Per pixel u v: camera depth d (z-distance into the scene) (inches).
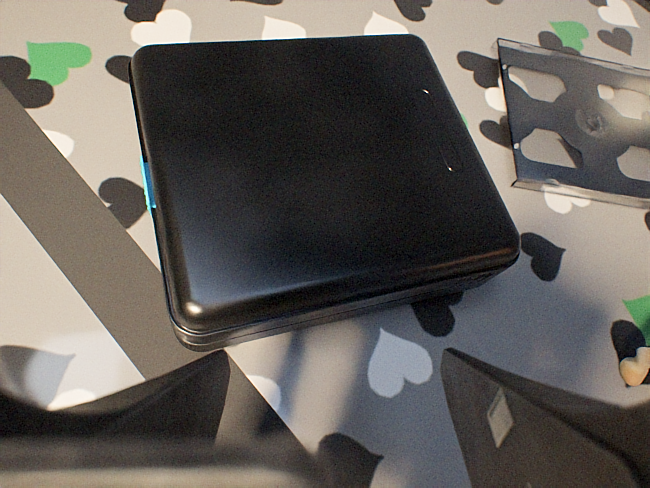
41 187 9.21
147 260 9.00
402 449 8.45
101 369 8.02
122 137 10.07
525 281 10.56
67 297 8.42
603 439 2.75
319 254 7.63
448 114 9.63
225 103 8.58
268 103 8.79
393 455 8.37
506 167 11.95
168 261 7.25
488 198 8.87
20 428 2.35
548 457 3.33
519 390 3.85
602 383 9.83
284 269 7.40
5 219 8.81
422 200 8.53
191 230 7.37
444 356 5.96
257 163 8.16
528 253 10.91
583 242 11.38
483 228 8.54
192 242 7.29
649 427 2.36
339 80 9.41
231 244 7.40
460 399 5.30
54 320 8.21
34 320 8.15
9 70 10.23
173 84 8.54
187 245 7.25
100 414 3.08
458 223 8.47
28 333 8.04
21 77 10.21
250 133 8.40
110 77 10.69
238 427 8.05
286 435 8.15
